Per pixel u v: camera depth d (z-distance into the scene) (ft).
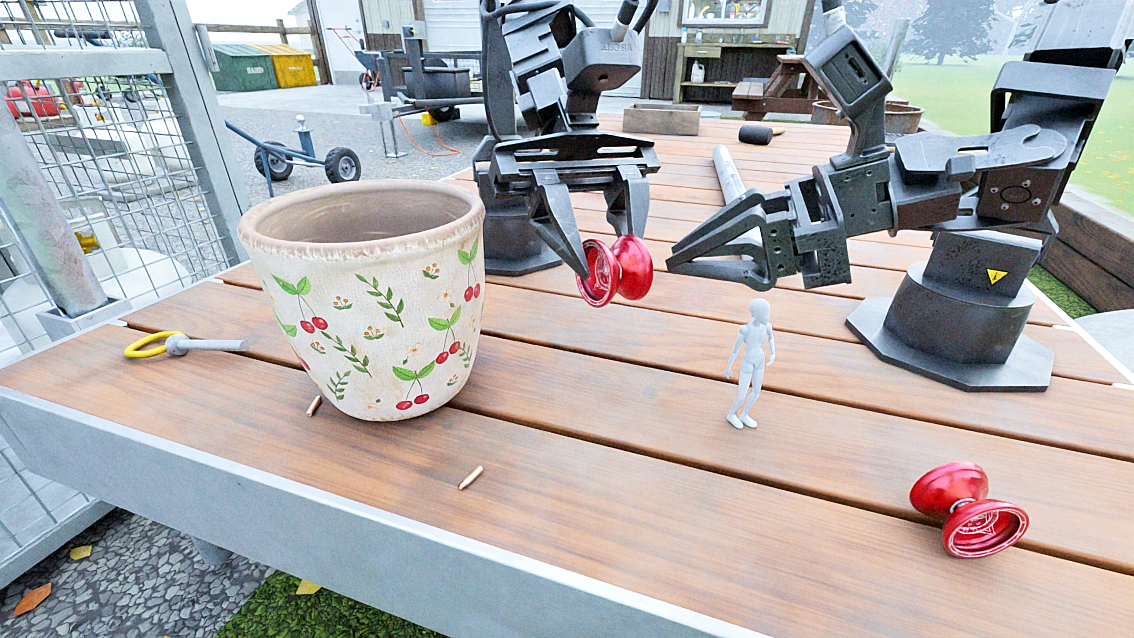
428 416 1.566
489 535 1.193
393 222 1.712
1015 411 1.619
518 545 1.170
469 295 1.410
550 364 1.824
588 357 1.867
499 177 1.265
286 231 1.481
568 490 1.315
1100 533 1.217
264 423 1.528
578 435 1.520
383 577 1.365
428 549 1.215
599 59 1.098
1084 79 0.866
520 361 1.838
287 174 11.021
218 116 3.317
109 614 2.719
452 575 1.237
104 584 2.865
